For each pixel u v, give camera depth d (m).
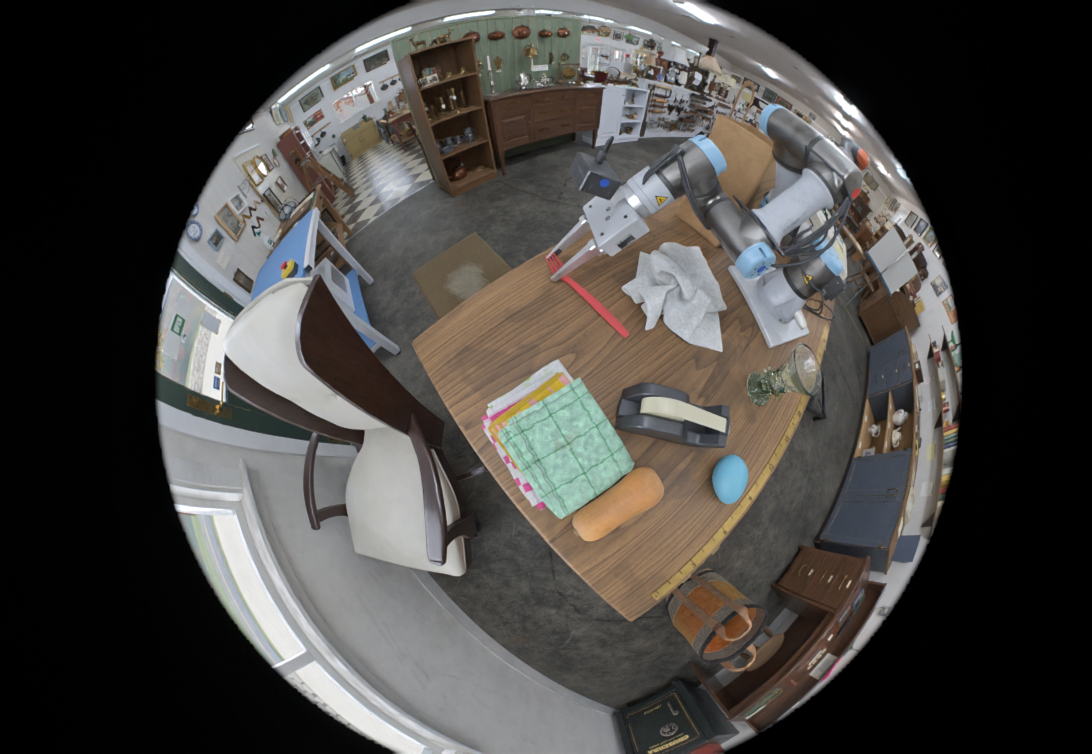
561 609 0.966
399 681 0.253
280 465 0.546
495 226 1.653
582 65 3.319
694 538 0.296
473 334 0.384
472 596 0.975
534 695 0.568
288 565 0.291
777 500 1.095
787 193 0.149
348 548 0.658
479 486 1.163
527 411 0.323
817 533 0.958
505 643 0.875
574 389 0.330
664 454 0.334
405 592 0.750
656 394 0.287
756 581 0.929
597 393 0.359
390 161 2.348
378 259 1.608
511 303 0.400
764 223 0.190
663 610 0.939
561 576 1.030
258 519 0.261
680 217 0.474
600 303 0.394
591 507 0.284
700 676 0.553
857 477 0.849
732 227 0.230
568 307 0.398
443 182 1.691
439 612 0.808
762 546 1.010
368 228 1.764
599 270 0.421
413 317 1.431
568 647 0.873
